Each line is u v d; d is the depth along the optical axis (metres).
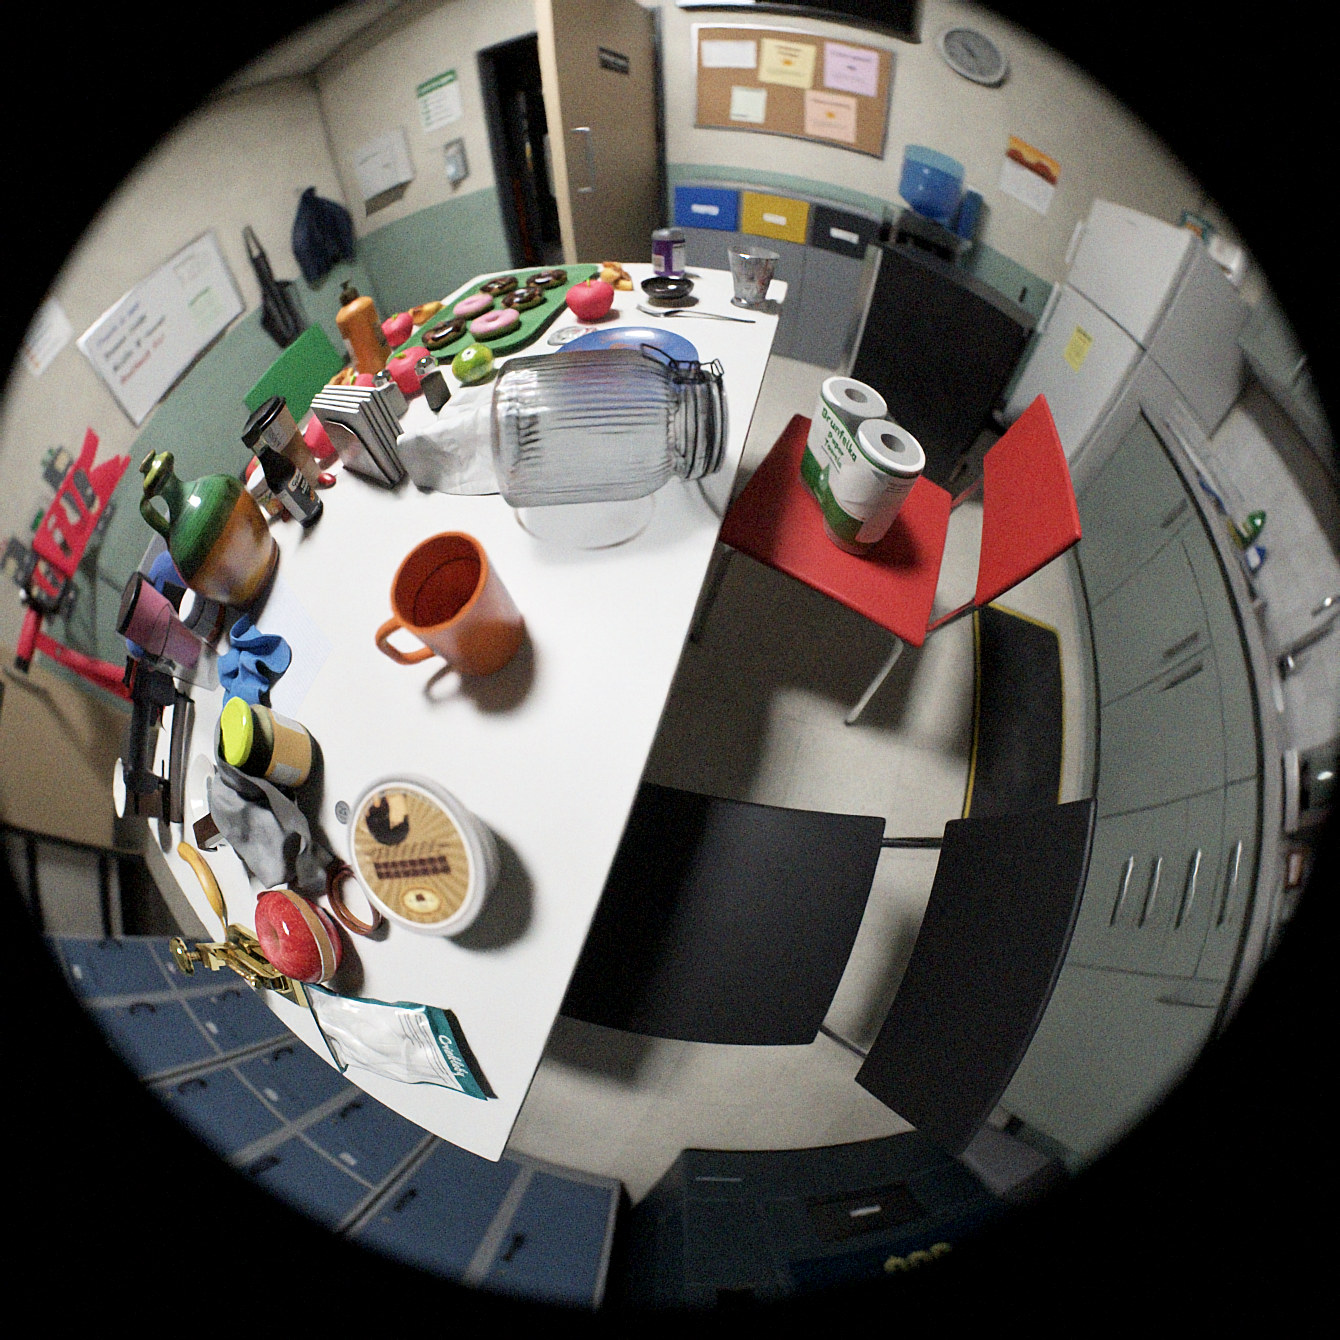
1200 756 0.283
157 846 0.637
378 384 0.434
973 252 0.942
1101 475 0.898
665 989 0.433
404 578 0.279
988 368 0.790
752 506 0.759
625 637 0.350
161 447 0.802
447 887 0.208
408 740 0.314
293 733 0.267
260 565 0.362
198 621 0.309
